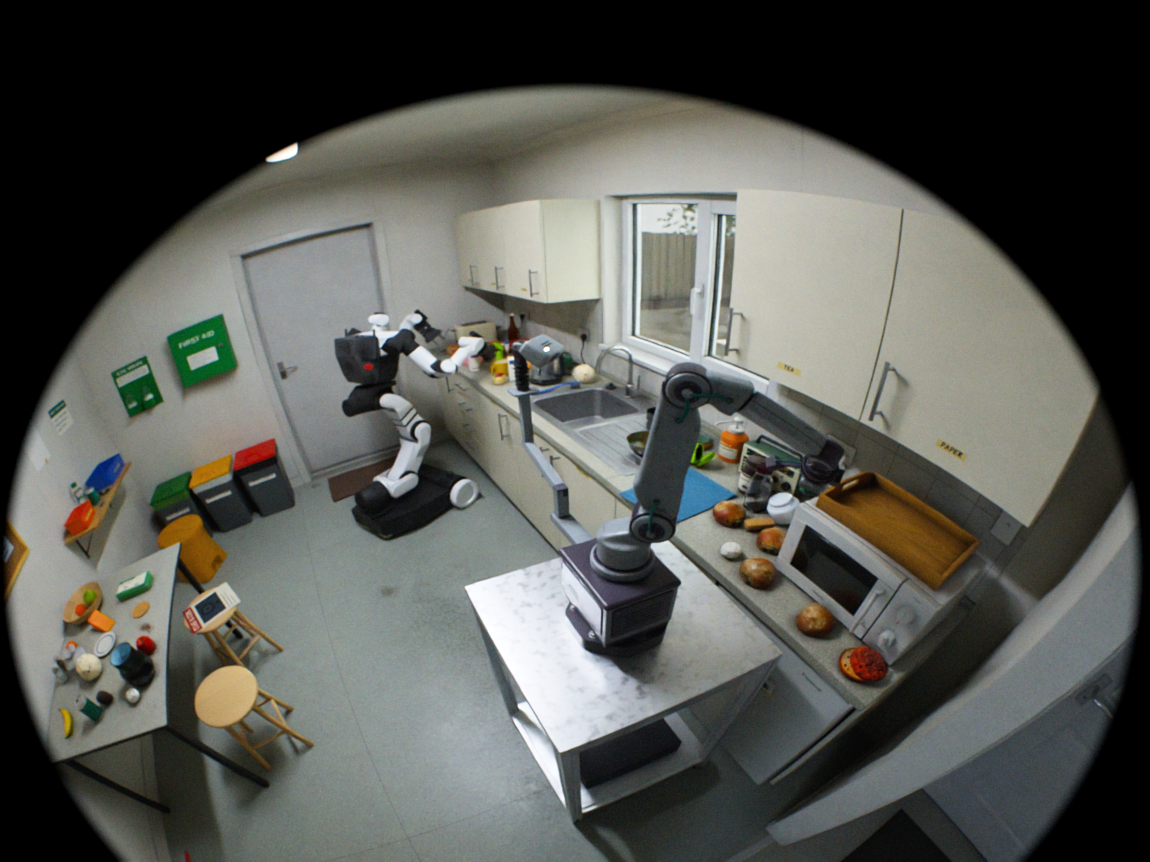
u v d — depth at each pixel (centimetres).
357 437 347.7
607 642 99.2
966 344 63.1
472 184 221.6
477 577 253.5
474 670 209.5
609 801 150.1
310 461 340.4
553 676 102.1
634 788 153.6
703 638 108.6
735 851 142.7
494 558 264.2
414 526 280.4
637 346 221.8
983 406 67.0
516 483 261.6
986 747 58.9
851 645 108.5
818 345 96.7
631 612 94.0
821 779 161.4
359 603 240.7
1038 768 94.5
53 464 143.6
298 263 224.3
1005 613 102.6
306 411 309.9
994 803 112.9
